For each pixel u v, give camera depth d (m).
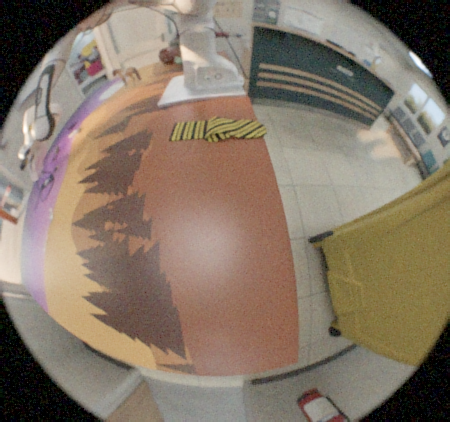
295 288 0.206
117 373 0.421
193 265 0.218
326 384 0.347
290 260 0.221
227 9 0.771
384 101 0.912
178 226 0.238
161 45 0.914
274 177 0.271
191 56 0.260
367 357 0.379
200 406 0.474
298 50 0.755
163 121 0.332
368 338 0.343
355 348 0.579
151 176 0.270
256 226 0.239
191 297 0.201
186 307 0.195
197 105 0.355
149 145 0.301
